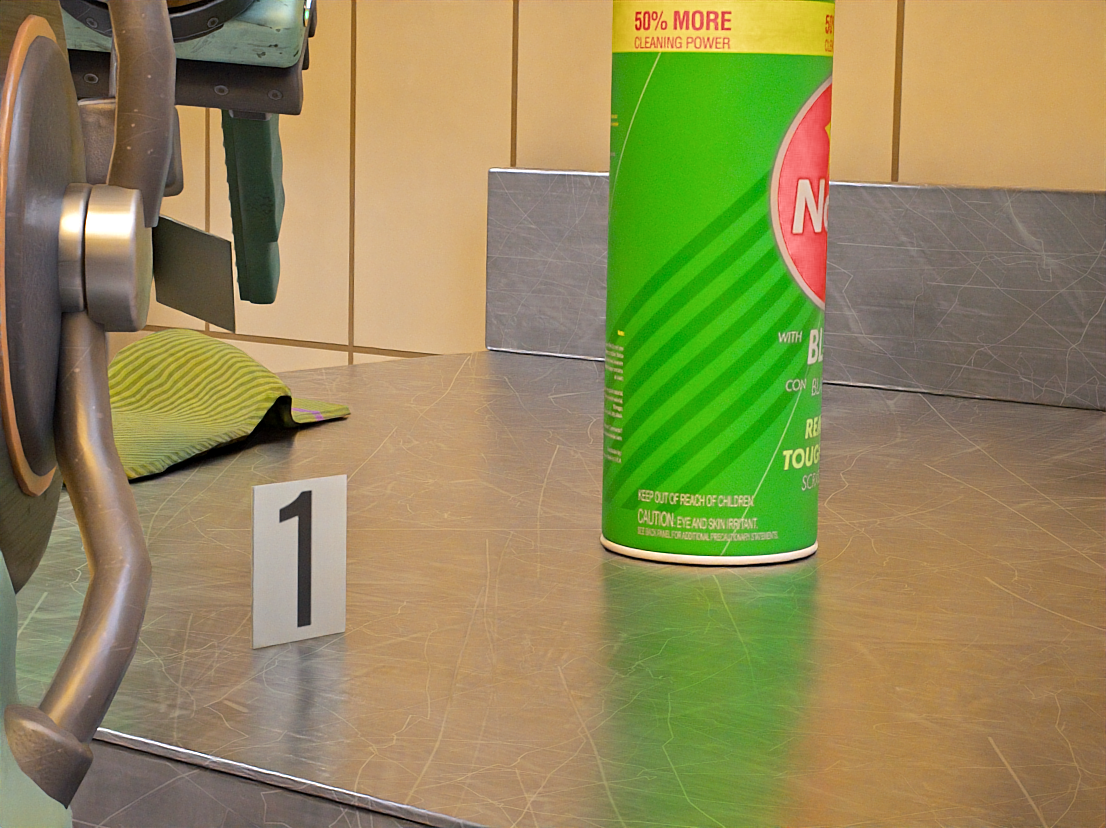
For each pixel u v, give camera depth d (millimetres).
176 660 577
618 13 713
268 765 488
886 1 1179
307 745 503
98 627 230
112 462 245
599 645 602
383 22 1381
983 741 517
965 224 1136
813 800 470
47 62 244
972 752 508
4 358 231
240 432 935
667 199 701
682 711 538
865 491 856
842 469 908
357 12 1392
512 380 1183
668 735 517
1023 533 776
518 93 1325
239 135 713
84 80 683
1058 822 459
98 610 231
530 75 1319
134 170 250
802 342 712
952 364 1147
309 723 521
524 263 1302
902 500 838
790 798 471
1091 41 1115
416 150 1374
